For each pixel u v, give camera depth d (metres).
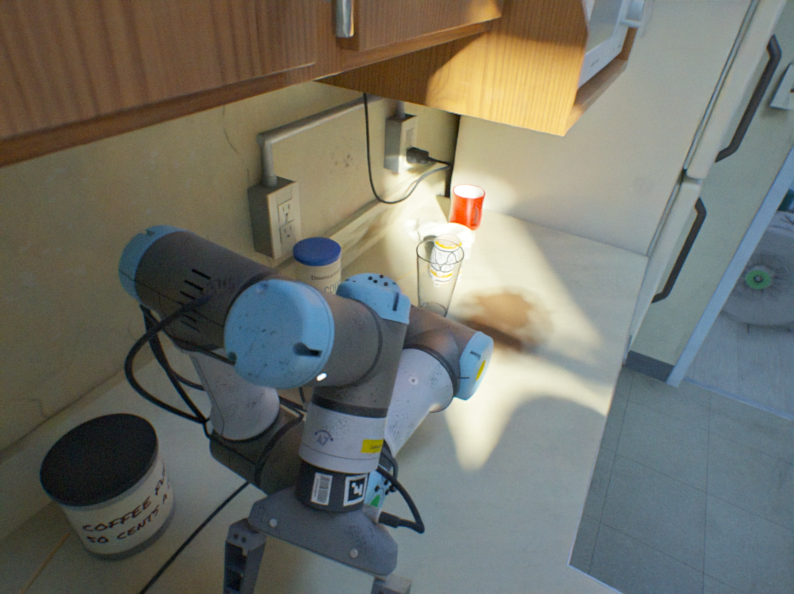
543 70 0.617
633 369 2.195
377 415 0.372
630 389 2.101
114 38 0.207
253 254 0.826
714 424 1.974
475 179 1.369
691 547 1.557
